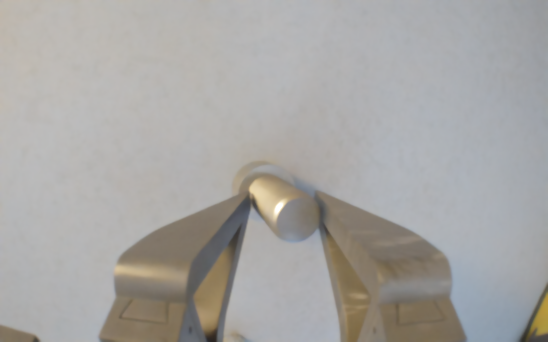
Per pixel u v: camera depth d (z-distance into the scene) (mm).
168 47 154
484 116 216
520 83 225
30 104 139
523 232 253
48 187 148
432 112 202
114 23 145
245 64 166
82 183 153
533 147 240
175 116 161
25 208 146
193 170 167
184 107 161
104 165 155
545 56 232
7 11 126
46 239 151
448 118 206
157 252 77
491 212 234
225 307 107
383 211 202
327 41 176
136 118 156
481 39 206
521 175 240
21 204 145
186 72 159
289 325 198
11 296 148
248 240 181
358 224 97
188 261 73
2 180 140
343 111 185
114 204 159
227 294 110
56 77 141
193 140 165
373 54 184
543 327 267
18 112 138
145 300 71
